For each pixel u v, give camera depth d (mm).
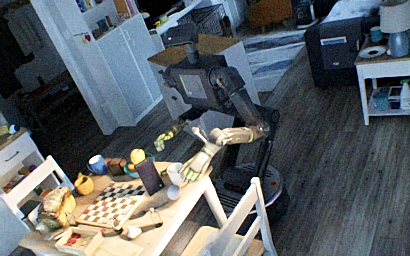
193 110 2392
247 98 1936
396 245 2095
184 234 2720
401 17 2480
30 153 3300
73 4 3830
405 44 2602
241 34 6054
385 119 3048
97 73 4279
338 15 4092
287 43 5055
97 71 4259
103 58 4089
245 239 1585
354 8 4121
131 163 2125
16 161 3201
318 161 2895
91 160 2277
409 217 2216
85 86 4250
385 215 2283
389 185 2466
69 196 2053
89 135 4736
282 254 2297
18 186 2285
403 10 2461
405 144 2733
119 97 4342
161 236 1672
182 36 1950
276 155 3131
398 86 3122
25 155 3264
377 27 2966
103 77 4270
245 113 1909
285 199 2476
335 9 4297
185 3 5229
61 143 4819
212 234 1937
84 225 1915
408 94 2833
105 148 4287
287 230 2438
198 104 2186
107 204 1982
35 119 5197
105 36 4102
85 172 3975
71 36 4086
